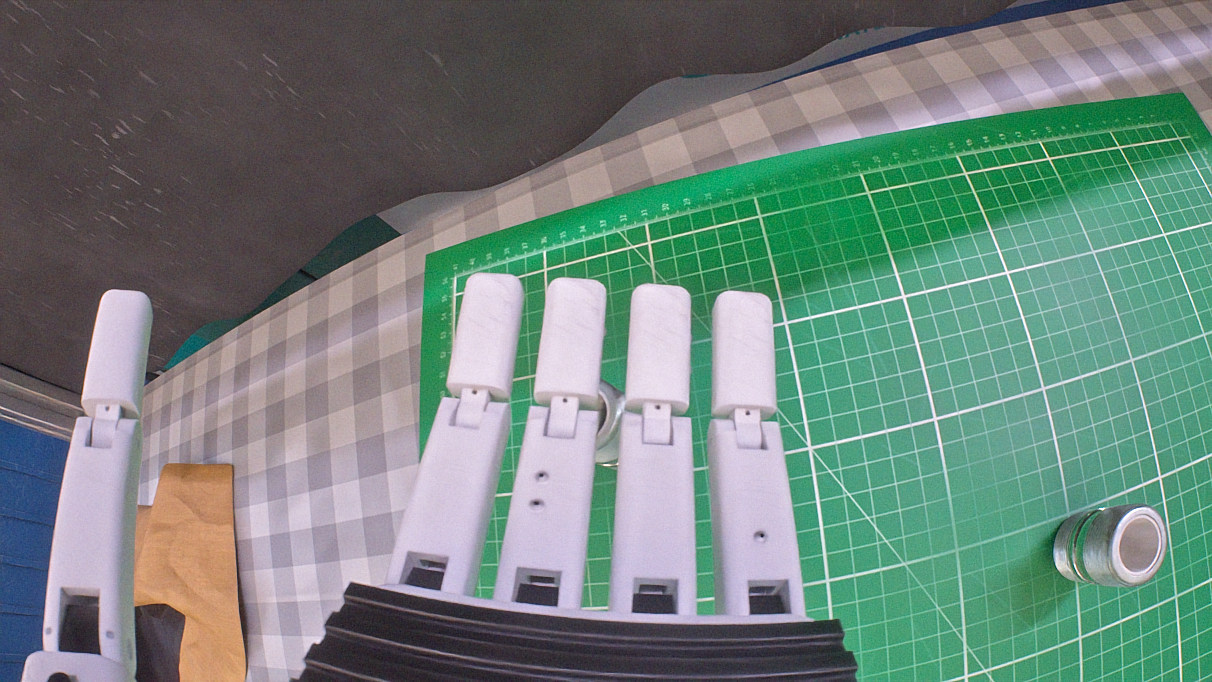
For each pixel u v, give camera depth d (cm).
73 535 5.9
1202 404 13.2
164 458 34.6
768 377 12.3
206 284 31.0
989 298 18.7
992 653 14.3
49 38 13.9
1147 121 17.2
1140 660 11.3
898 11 23.6
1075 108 19.1
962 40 22.9
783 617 7.6
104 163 20.7
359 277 31.5
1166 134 16.6
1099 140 18.2
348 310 30.9
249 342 34.0
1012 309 18.2
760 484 10.7
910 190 21.4
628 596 8.9
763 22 23.3
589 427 11.8
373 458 26.7
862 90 24.1
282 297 71.7
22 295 25.1
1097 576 11.2
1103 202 17.5
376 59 20.7
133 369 8.9
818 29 24.6
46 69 14.8
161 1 15.3
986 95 21.5
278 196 29.0
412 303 29.2
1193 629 10.5
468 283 13.4
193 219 26.9
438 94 23.3
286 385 31.0
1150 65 17.9
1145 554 10.3
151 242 26.2
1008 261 18.8
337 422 28.4
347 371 29.3
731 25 23.7
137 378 9.0
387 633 6.4
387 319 29.5
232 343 34.8
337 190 30.2
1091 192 17.9
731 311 13.0
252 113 23.0
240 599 27.2
